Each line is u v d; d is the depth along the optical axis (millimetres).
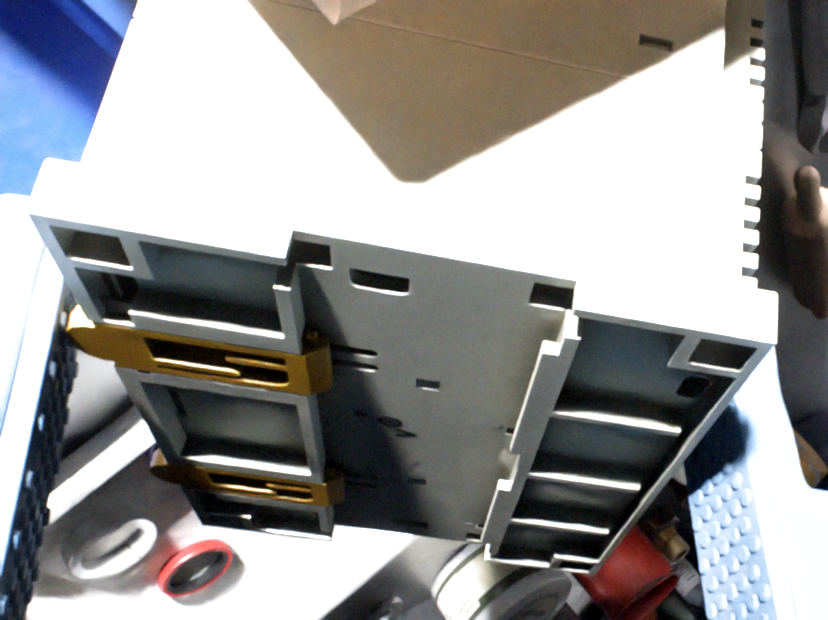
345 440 191
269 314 145
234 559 575
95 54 317
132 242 123
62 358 151
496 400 169
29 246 147
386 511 229
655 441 181
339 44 138
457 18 144
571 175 138
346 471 206
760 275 804
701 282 137
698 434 166
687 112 147
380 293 139
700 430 164
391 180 132
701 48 152
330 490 207
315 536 238
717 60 152
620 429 177
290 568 625
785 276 841
